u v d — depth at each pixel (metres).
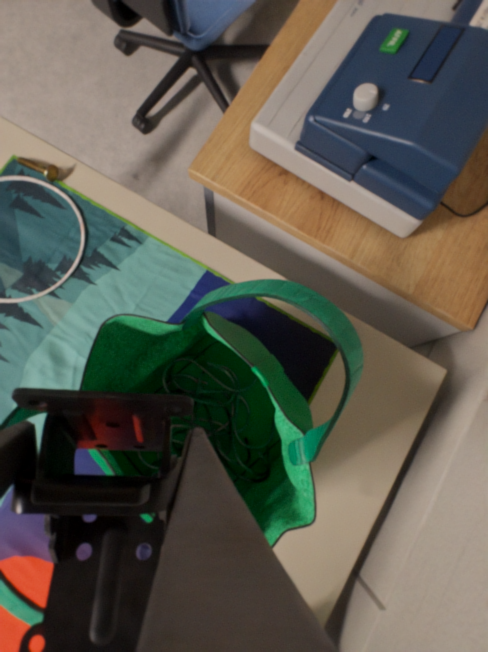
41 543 0.481
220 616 0.063
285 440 0.366
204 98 1.426
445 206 0.567
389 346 0.544
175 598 0.067
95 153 1.370
